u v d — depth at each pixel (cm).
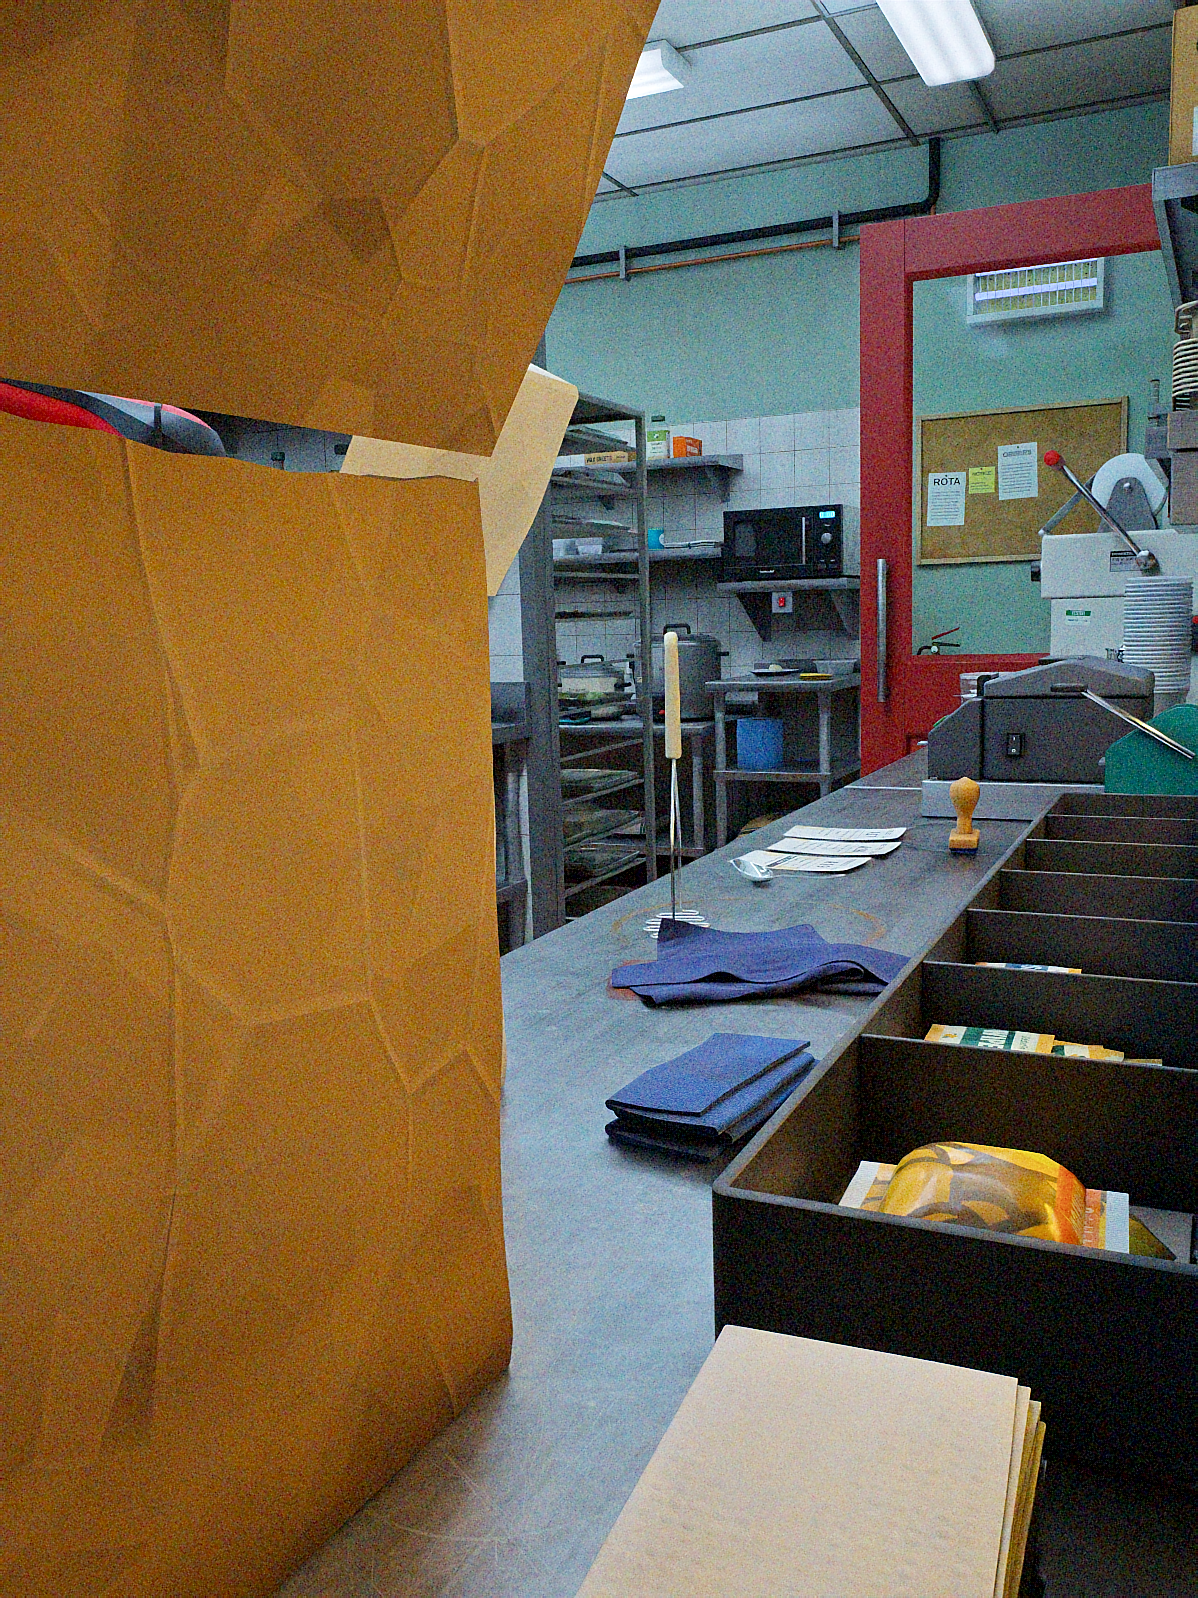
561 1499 40.1
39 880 28.5
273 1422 35.6
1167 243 192.1
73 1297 29.6
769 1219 43.9
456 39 32.4
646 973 95.0
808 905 118.6
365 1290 39.1
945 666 321.9
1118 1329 39.6
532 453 66.6
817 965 93.9
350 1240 38.0
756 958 96.1
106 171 26.8
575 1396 45.3
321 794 36.5
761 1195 44.2
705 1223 57.7
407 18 30.9
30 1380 28.8
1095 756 157.7
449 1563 37.6
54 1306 29.1
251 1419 34.9
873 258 315.6
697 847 545.8
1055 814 128.1
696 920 112.7
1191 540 249.7
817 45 435.3
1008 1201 44.0
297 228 31.4
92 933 29.7
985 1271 41.0
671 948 104.1
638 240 587.0
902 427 318.2
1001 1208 43.8
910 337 315.7
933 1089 59.9
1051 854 109.0
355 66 30.3
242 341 32.0
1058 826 121.5
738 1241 44.5
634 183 568.1
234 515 34.2
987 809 162.1
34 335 27.4
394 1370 40.8
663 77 438.2
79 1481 30.3
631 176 558.9
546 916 341.4
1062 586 260.3
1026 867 110.0
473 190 35.7
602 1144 66.6
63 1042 29.1
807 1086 54.1
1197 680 252.4
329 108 30.4
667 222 580.4
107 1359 30.6
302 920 35.8
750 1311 44.7
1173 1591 35.8
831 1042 81.1
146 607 31.6
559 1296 52.0
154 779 31.3
